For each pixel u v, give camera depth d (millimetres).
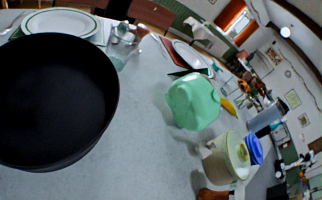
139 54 393
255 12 2597
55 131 178
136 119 268
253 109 851
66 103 211
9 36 208
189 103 226
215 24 3148
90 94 244
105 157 201
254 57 4544
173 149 270
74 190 151
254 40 3767
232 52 4344
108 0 744
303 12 906
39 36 195
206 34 2345
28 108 169
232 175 214
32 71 202
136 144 239
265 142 663
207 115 219
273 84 3823
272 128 676
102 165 191
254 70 4630
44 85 204
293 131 2952
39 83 200
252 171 387
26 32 213
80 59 276
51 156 157
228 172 222
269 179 2020
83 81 251
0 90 150
